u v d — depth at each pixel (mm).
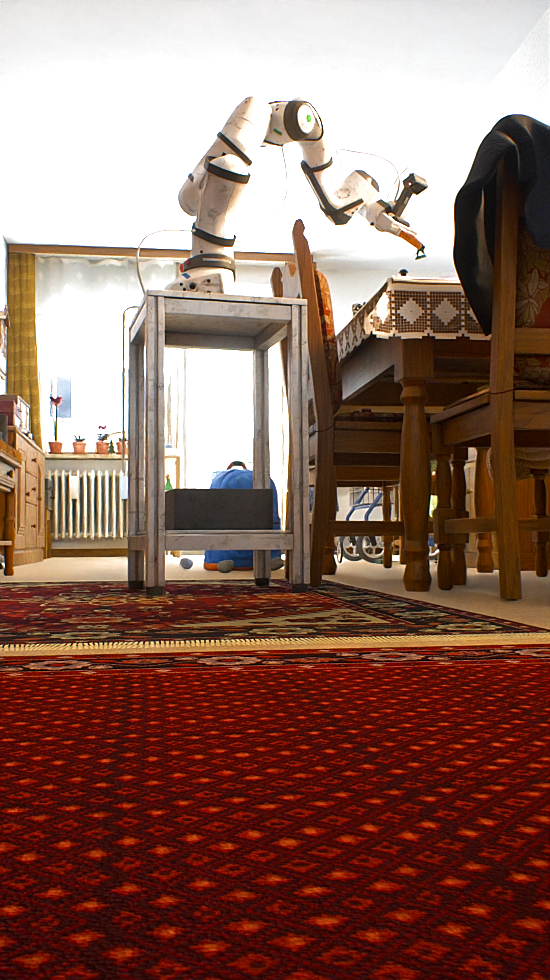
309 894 320
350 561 5387
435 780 469
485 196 1985
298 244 2466
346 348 2618
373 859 354
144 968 265
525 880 331
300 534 2180
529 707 670
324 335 2510
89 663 930
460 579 2470
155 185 6271
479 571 3434
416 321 2257
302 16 4260
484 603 1812
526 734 578
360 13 4240
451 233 7303
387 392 3010
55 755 531
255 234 7291
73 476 7608
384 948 277
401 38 4454
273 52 4573
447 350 2272
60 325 7784
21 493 4921
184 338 2484
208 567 3901
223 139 2359
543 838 377
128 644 1099
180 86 4908
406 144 5650
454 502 2492
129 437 2428
